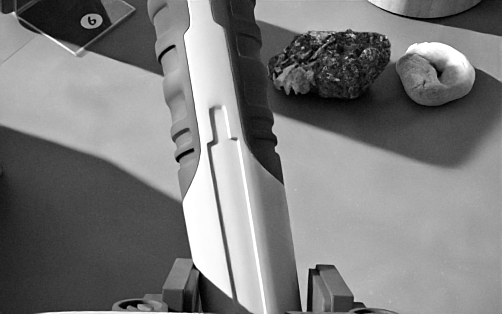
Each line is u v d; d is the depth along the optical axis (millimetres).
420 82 468
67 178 445
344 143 459
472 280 402
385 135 463
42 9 535
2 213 430
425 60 476
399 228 422
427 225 423
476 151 454
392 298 395
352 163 450
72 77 495
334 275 191
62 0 541
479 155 452
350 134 463
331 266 203
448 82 468
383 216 426
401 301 394
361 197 435
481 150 455
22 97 485
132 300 166
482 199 433
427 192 436
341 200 433
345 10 533
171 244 417
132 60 504
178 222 425
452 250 413
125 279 404
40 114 476
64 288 401
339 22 525
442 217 426
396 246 414
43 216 429
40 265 410
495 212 428
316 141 460
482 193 436
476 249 413
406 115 472
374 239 417
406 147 457
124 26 525
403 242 416
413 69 473
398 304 393
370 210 429
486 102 478
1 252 415
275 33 519
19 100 483
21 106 480
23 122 472
